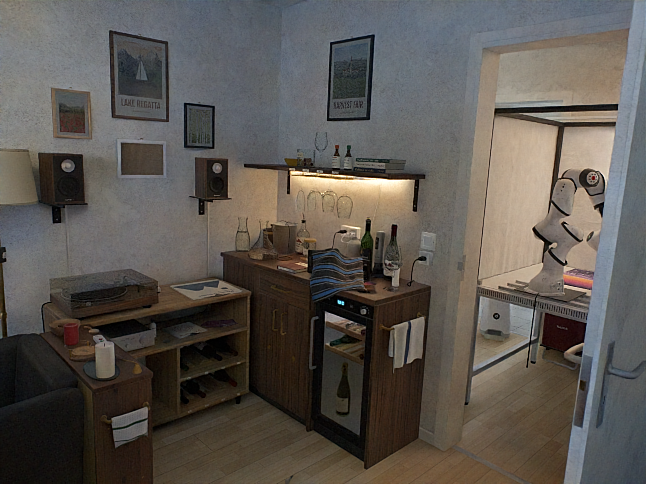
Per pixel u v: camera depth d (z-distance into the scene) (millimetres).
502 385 3450
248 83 3187
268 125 3347
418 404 2696
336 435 2625
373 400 2402
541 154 3451
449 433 2647
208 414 2905
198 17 2883
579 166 3524
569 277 3279
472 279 2553
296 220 3367
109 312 2443
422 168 2590
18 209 2405
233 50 3074
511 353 3504
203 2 2890
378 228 2846
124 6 2593
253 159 3307
